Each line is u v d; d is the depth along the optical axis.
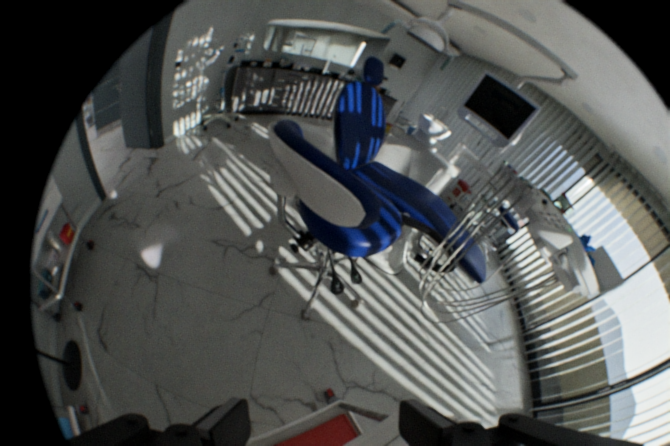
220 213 1.039
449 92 2.287
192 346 0.664
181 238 0.827
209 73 0.752
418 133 1.164
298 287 1.096
